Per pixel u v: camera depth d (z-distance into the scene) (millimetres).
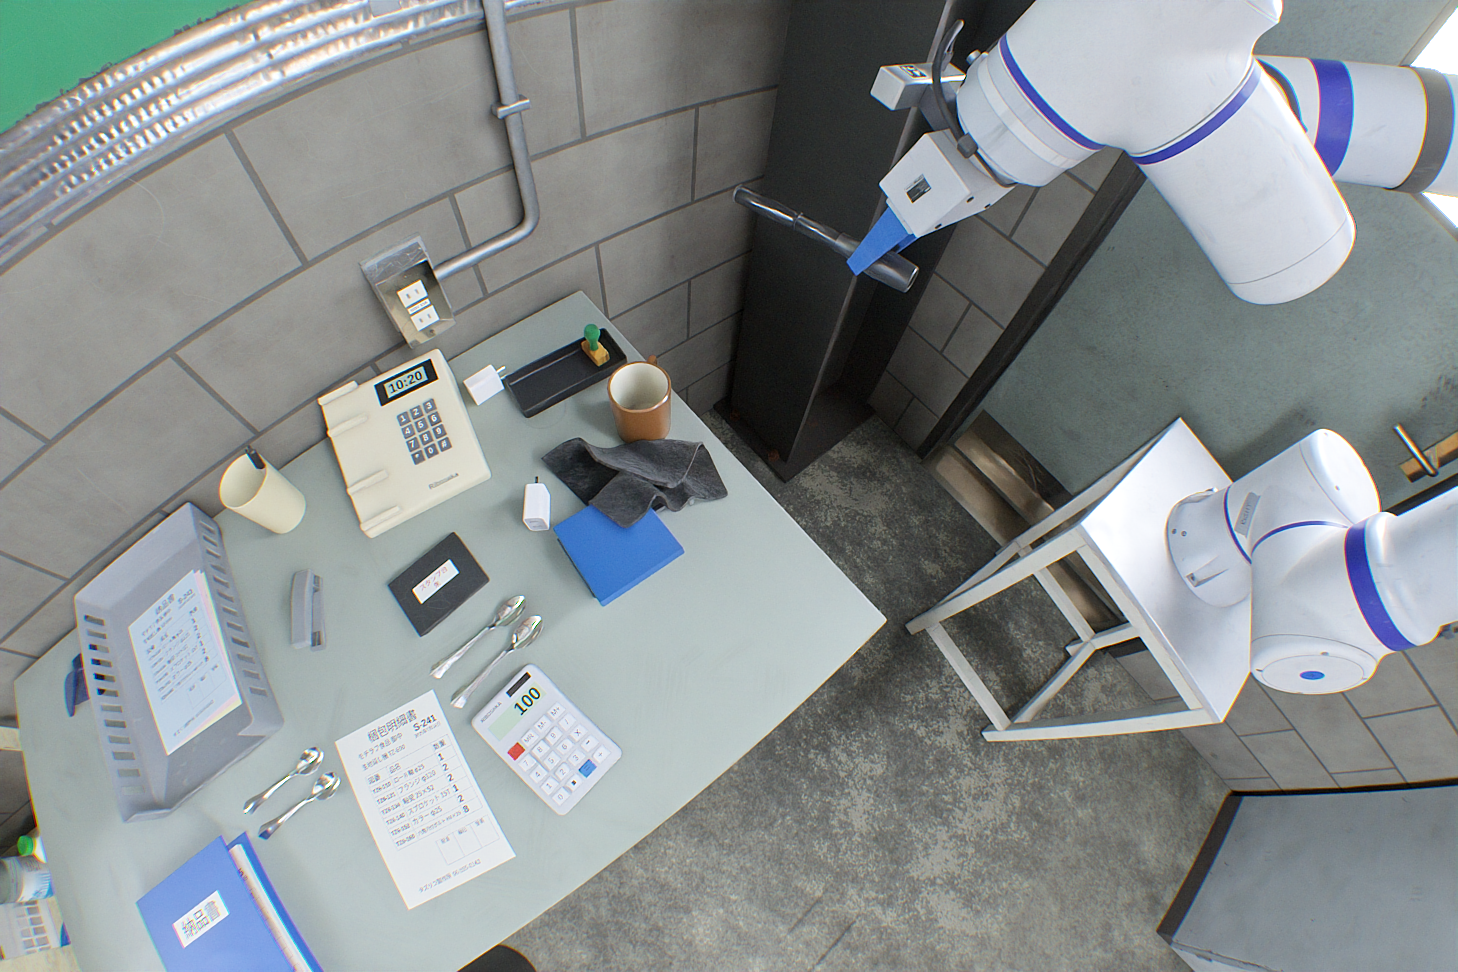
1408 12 312
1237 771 1127
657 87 674
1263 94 183
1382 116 200
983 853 1087
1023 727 1063
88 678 380
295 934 357
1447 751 564
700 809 1097
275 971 306
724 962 918
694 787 528
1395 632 322
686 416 763
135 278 343
